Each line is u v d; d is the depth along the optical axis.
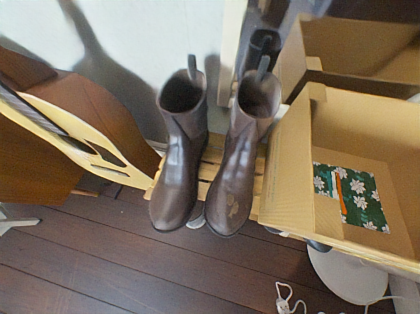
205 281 0.606
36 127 0.326
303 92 0.239
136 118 0.550
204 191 0.321
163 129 0.577
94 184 0.792
